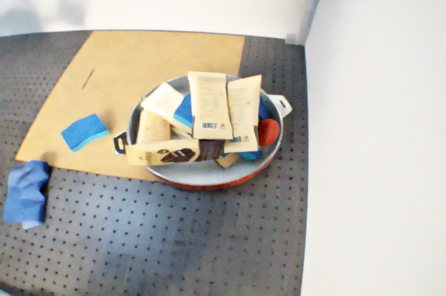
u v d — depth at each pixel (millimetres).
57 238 512
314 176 548
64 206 550
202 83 554
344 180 385
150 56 785
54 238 512
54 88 724
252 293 468
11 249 489
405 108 245
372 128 317
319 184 505
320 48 620
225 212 553
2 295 401
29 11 786
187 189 578
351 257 307
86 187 575
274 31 818
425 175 200
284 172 600
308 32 768
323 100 557
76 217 539
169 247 514
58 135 641
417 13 217
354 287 275
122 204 558
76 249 503
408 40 239
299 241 521
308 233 514
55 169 596
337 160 429
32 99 709
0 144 629
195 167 597
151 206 557
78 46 827
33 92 723
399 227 223
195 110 522
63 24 853
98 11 797
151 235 525
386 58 290
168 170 593
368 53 344
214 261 501
